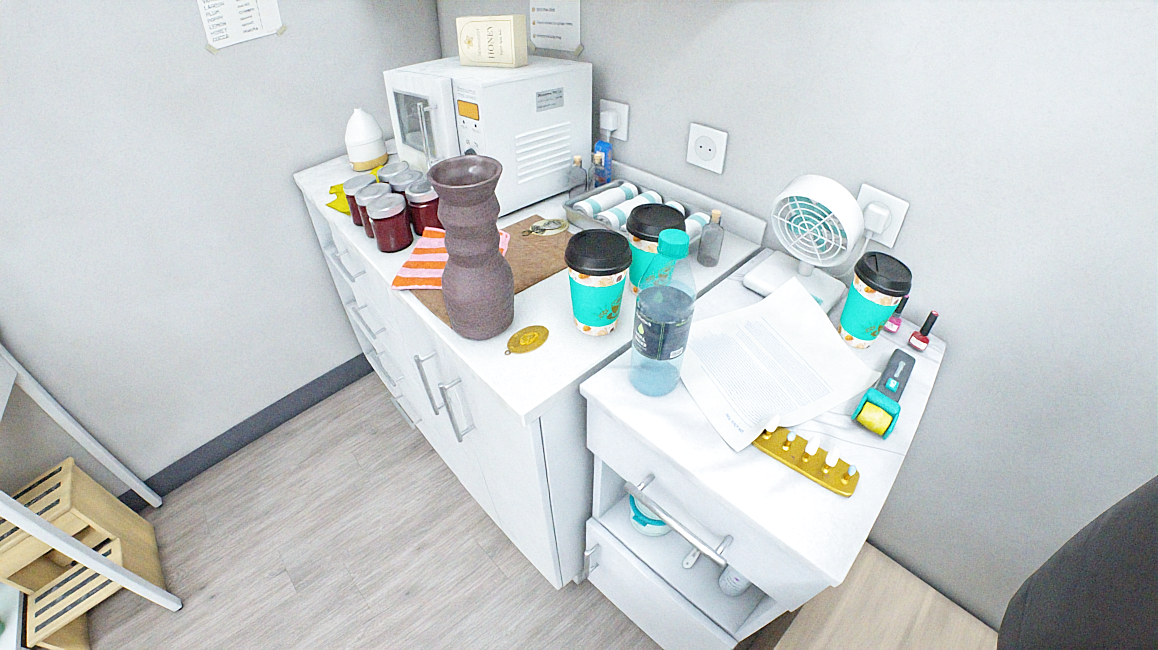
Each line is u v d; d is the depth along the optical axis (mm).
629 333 644
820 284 699
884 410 502
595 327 626
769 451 483
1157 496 151
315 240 1353
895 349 578
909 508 819
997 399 590
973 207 515
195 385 1221
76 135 682
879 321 574
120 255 889
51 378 829
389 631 1033
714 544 536
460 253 534
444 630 1053
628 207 849
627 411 539
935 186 547
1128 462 429
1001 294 530
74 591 752
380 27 1140
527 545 1024
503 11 1030
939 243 580
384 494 1368
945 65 454
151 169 866
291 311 1401
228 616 982
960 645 706
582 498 826
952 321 611
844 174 653
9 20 467
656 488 577
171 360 1124
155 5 682
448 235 532
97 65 650
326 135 1207
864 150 608
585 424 674
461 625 1068
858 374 579
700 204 893
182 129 884
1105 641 135
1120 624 131
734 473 471
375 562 1187
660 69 810
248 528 1213
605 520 857
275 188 1169
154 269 982
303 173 1180
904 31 471
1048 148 399
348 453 1480
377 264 782
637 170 977
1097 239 390
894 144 567
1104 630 138
